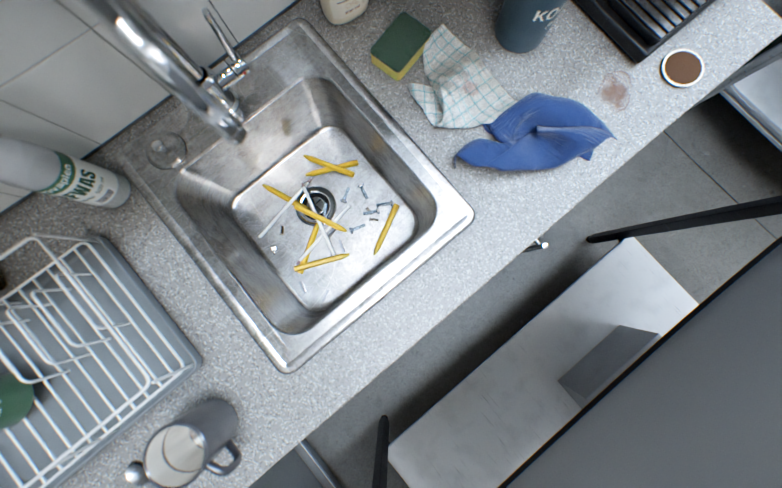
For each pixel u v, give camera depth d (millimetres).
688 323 609
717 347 520
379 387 1415
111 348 515
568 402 1191
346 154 763
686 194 1507
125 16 247
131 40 252
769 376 437
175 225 570
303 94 638
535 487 531
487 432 1180
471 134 591
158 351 546
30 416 535
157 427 537
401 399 1410
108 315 522
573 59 606
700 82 601
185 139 587
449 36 610
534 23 535
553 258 1476
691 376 507
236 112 593
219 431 479
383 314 556
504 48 609
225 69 531
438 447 1175
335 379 545
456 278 563
